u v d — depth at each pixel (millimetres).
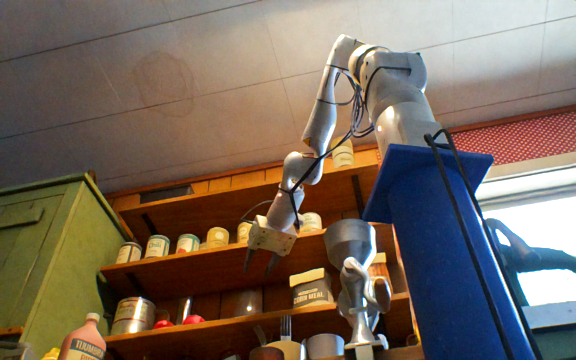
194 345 1550
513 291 459
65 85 2006
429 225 600
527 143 2025
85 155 2248
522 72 2004
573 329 880
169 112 2102
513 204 1960
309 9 1814
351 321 1116
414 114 760
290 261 1730
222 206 1943
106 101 2060
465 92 2062
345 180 1863
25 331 1368
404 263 615
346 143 2014
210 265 1737
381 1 1799
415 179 658
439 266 557
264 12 1818
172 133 2175
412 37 1895
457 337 496
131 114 2105
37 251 1577
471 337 490
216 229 1780
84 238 1731
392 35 1888
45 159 2260
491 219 1218
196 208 1948
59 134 2168
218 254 1698
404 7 1816
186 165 2298
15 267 1547
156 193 2020
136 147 2223
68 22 1830
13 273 1530
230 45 1903
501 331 433
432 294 543
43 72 1965
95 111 2092
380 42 1906
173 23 1841
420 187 645
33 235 1637
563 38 1908
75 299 1616
